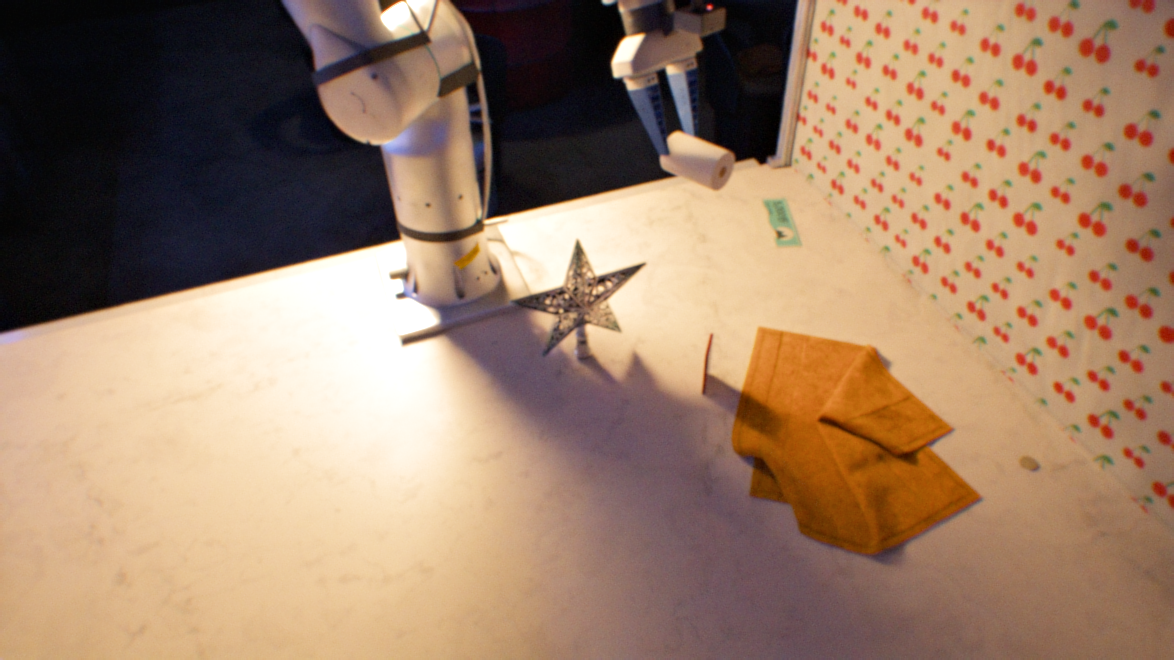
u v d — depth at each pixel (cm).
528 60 347.5
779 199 150.2
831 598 93.3
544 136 345.8
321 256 289.0
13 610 93.8
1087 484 104.0
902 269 133.9
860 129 134.7
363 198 314.6
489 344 124.1
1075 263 101.1
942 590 93.8
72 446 111.1
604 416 113.4
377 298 132.1
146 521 102.2
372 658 89.1
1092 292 99.9
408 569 96.8
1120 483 103.4
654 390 116.8
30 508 103.9
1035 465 106.0
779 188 152.9
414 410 114.8
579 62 395.1
